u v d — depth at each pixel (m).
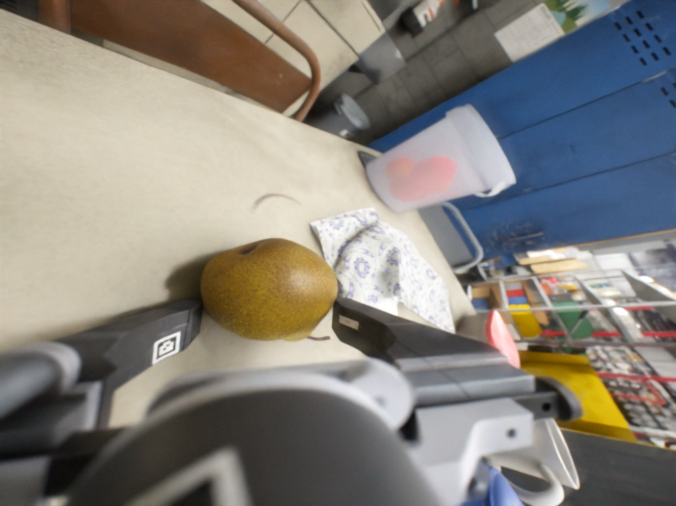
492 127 1.237
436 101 1.727
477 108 1.253
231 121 0.243
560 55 1.049
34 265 0.103
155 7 0.292
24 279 0.100
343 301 0.139
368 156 0.523
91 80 0.157
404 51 1.676
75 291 0.109
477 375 0.068
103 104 0.156
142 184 0.151
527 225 1.249
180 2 0.296
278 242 0.131
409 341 0.086
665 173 0.964
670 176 0.958
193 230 0.162
